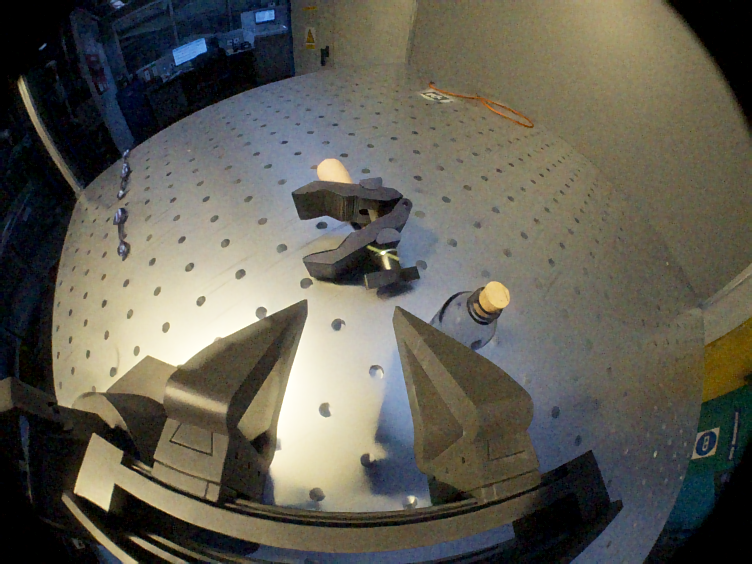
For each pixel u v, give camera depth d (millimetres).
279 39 2197
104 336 171
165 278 215
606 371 192
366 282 196
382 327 209
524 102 535
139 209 268
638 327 223
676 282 289
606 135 384
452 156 351
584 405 175
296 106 428
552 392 184
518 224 287
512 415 51
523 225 287
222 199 276
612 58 215
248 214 264
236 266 229
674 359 194
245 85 2840
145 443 84
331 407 185
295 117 397
